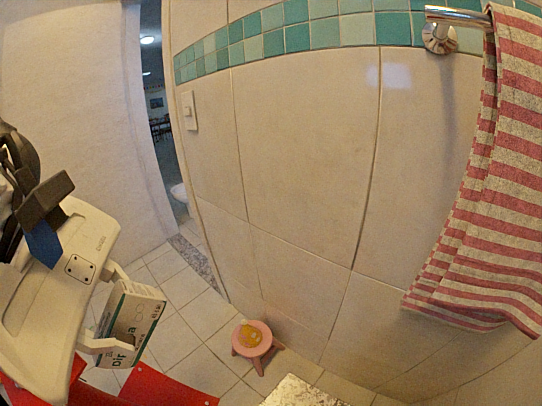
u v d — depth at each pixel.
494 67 0.092
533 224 0.082
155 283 1.186
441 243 0.184
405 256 0.286
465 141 0.177
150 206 1.436
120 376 0.516
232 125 0.434
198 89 0.468
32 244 0.058
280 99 0.330
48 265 0.067
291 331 0.696
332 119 0.287
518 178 0.087
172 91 0.564
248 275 0.699
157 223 1.515
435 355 0.290
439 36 0.131
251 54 0.326
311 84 0.284
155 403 0.446
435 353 0.289
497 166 0.099
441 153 0.203
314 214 0.382
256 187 0.462
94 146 0.967
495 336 0.175
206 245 0.858
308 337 0.628
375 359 0.438
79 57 0.677
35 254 0.061
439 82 0.173
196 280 1.250
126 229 1.277
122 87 1.021
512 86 0.069
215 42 0.368
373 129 0.253
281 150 0.373
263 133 0.385
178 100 0.557
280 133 0.359
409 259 0.282
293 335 0.704
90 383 0.383
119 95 1.022
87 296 0.089
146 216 1.418
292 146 0.354
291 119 0.333
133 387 0.483
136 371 0.575
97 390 0.215
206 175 0.600
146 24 2.137
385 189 0.274
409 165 0.238
